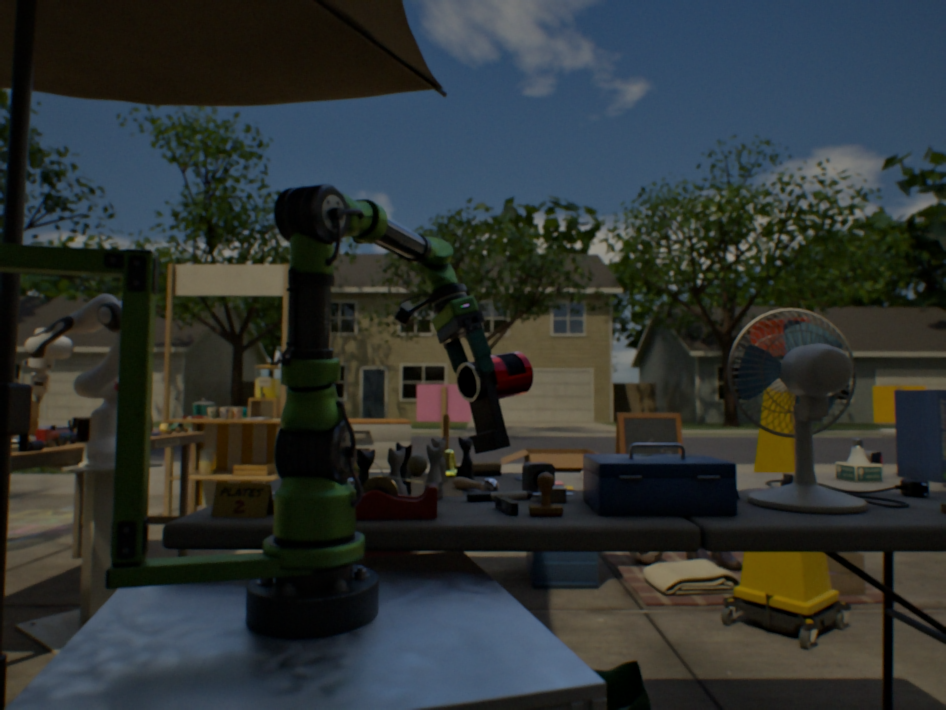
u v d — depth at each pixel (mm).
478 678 618
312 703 564
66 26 2096
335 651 682
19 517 4726
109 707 553
